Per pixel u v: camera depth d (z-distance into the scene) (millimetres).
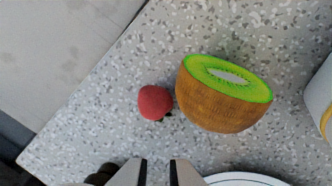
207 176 229
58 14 333
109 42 339
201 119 164
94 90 224
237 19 189
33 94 382
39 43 351
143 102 195
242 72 189
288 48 192
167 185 252
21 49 358
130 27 202
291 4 181
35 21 341
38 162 262
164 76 212
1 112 1372
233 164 234
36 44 352
